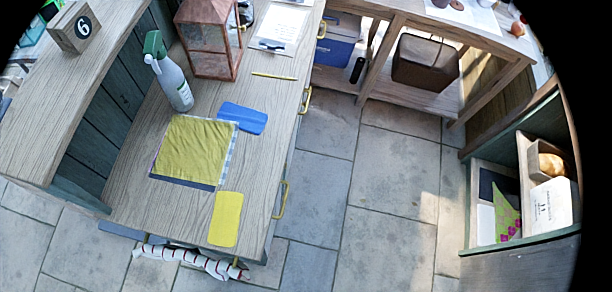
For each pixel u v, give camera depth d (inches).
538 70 47.20
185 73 32.26
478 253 55.35
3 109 23.76
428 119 72.41
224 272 34.17
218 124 29.89
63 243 60.62
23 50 41.30
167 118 30.36
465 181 67.26
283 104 31.14
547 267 35.42
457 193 66.26
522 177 46.97
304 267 60.32
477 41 45.36
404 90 68.17
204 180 28.06
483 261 51.55
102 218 26.88
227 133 29.71
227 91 31.54
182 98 28.40
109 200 27.42
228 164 28.76
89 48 16.74
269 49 33.30
